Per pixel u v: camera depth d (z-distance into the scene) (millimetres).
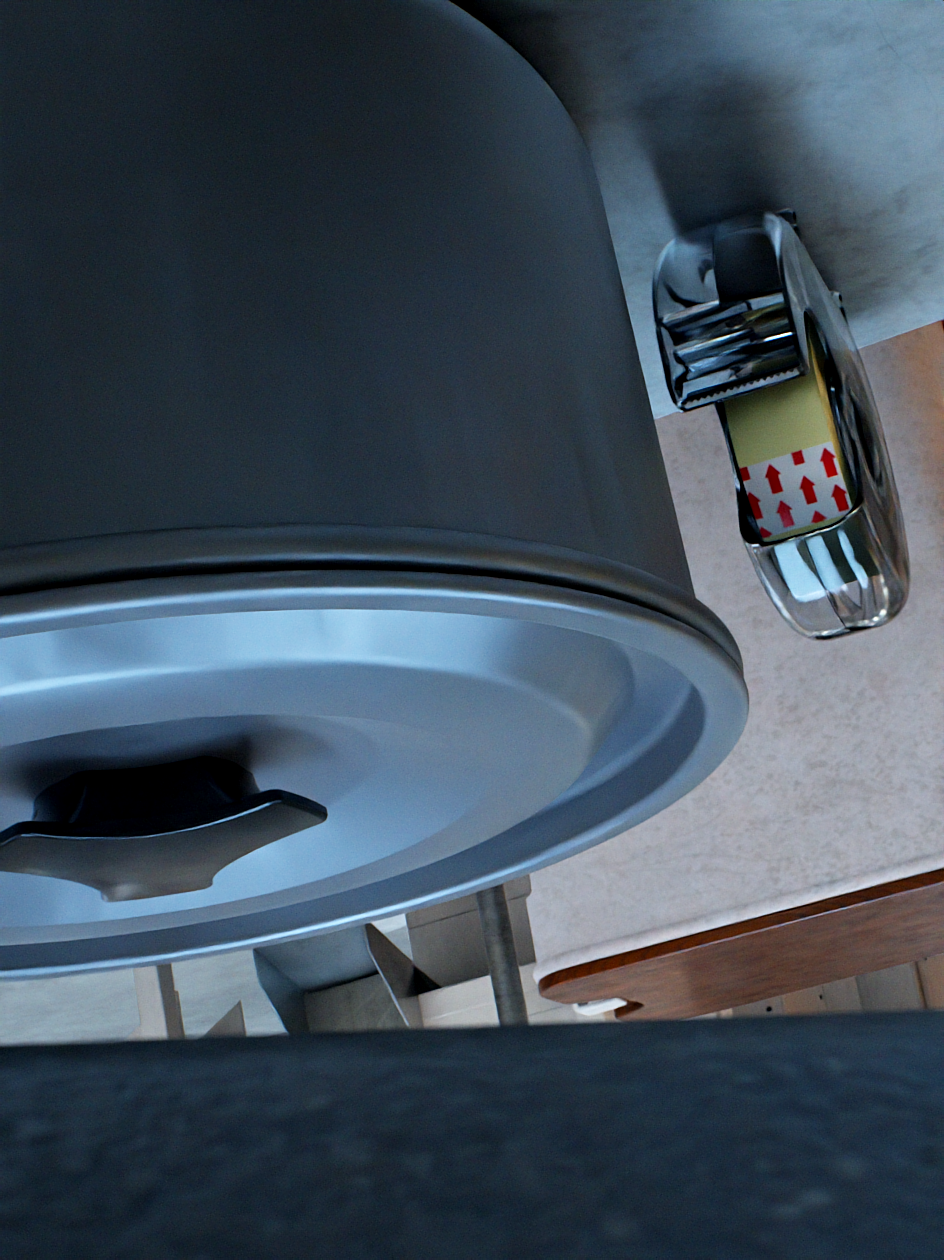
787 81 424
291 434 317
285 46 337
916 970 4973
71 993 4691
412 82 351
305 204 330
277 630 328
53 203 315
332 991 3301
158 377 312
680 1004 2094
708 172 448
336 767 401
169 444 310
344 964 3271
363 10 349
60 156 317
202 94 328
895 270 503
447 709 361
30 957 466
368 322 329
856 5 406
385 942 3218
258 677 332
